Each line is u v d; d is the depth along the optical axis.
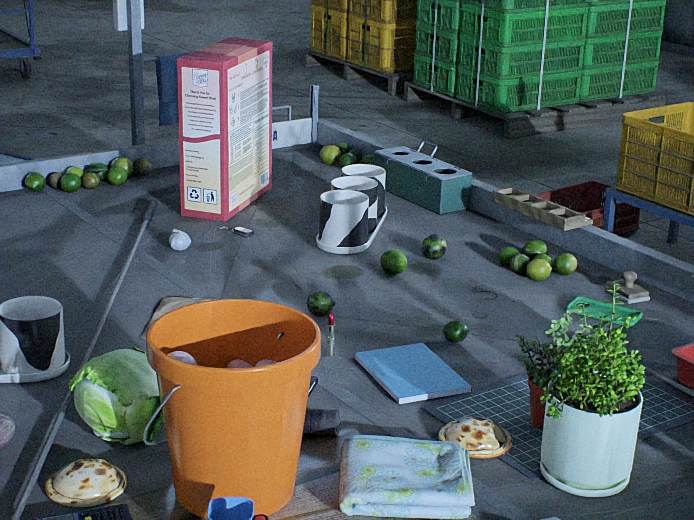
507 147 6.533
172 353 1.831
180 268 2.828
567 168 6.192
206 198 3.132
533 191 5.816
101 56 8.428
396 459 1.959
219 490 1.819
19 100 7.197
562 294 2.743
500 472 2.014
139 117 3.513
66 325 2.513
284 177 3.516
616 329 1.849
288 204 3.287
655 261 2.781
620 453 1.922
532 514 1.899
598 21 6.895
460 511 1.867
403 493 1.863
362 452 1.966
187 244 2.925
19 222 3.093
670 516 1.906
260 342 1.962
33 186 3.297
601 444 1.905
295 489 1.944
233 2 10.712
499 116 6.724
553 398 1.929
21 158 3.788
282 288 2.731
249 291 2.710
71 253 2.899
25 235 3.006
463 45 6.940
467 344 2.479
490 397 2.258
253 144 3.243
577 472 1.931
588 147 6.575
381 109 7.245
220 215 3.135
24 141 6.381
